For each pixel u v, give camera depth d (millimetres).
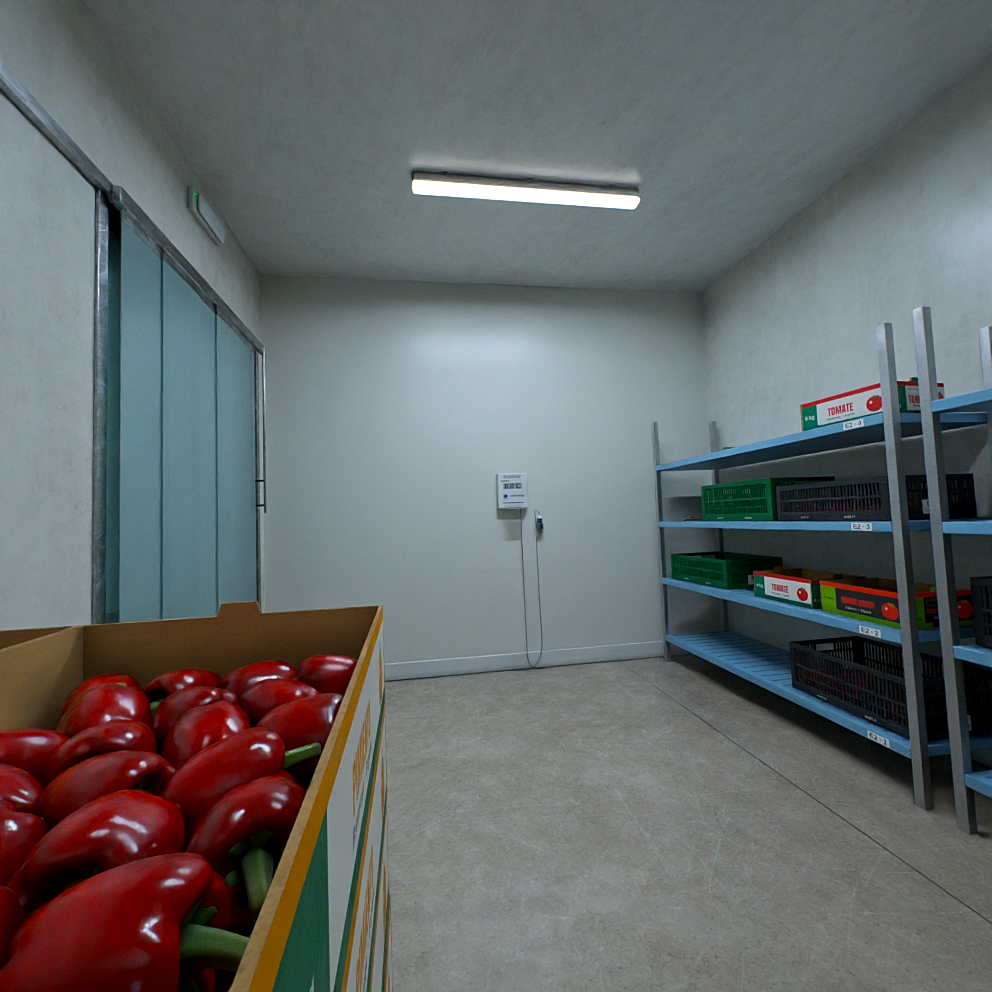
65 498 1423
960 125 1990
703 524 2946
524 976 1126
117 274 1892
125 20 1632
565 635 3493
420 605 3343
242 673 590
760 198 2693
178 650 648
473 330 3523
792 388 2920
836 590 2100
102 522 1568
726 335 3524
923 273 2151
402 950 1207
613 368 3679
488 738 2354
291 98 1953
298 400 3297
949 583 1591
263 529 3210
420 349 3452
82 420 1505
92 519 1538
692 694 2821
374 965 455
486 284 3560
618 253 3206
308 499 3269
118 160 1730
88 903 224
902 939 1185
